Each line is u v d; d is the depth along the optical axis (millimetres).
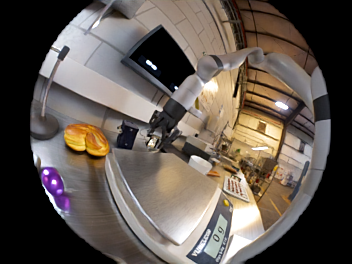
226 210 110
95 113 251
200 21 410
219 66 216
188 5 230
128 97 312
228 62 220
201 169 279
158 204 72
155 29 214
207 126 1226
